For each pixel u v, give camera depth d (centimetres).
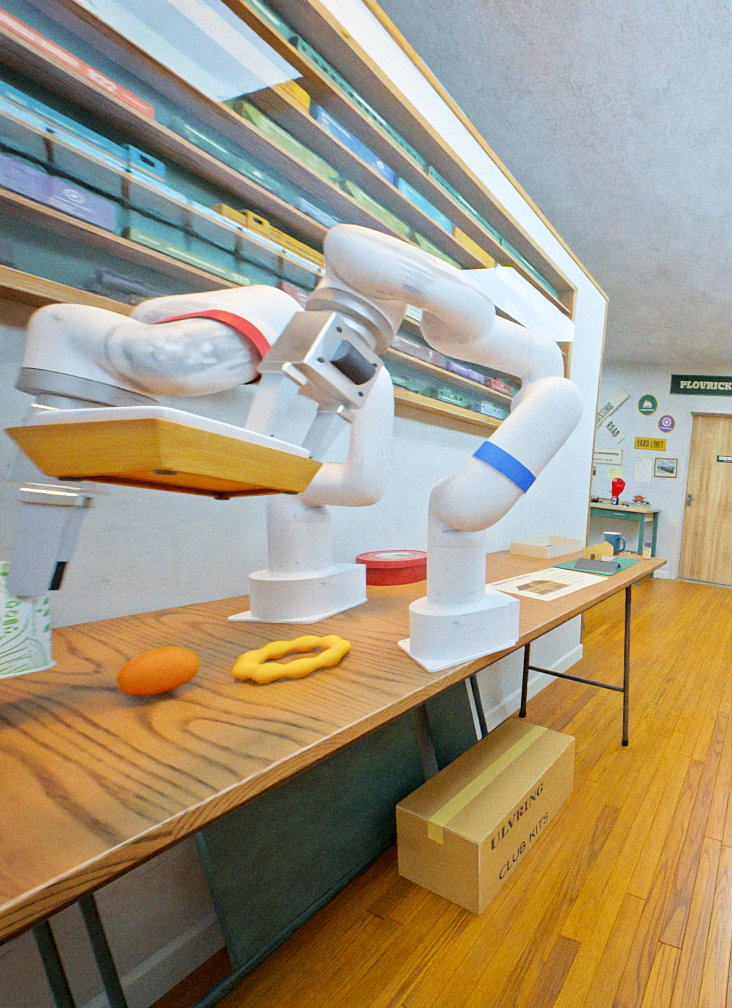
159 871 54.6
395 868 80.3
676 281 238.8
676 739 140.9
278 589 52.3
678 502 407.8
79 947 47.3
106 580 47.5
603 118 131.8
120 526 48.3
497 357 49.7
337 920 68.9
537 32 105.6
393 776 85.4
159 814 22.7
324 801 71.4
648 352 370.7
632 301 270.2
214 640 45.4
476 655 50.1
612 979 65.9
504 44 109.3
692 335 320.8
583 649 212.0
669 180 158.1
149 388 32.8
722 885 86.2
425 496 97.7
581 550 147.1
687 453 406.6
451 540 48.0
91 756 26.1
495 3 99.0
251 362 39.9
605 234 197.8
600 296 175.4
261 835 61.6
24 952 43.1
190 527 55.1
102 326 30.3
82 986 47.7
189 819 23.4
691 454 412.2
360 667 44.0
